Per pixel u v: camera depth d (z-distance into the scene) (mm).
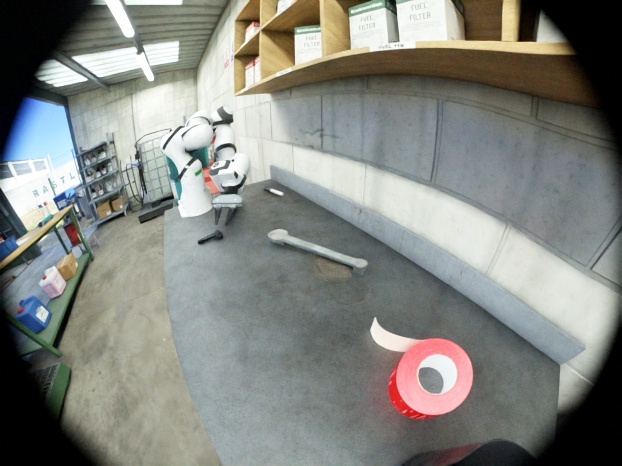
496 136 274
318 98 685
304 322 422
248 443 195
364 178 658
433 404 203
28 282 1184
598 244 128
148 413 645
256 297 480
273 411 255
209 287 501
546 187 208
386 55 256
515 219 293
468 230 412
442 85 325
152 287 1620
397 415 233
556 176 182
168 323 1310
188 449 538
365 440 202
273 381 306
